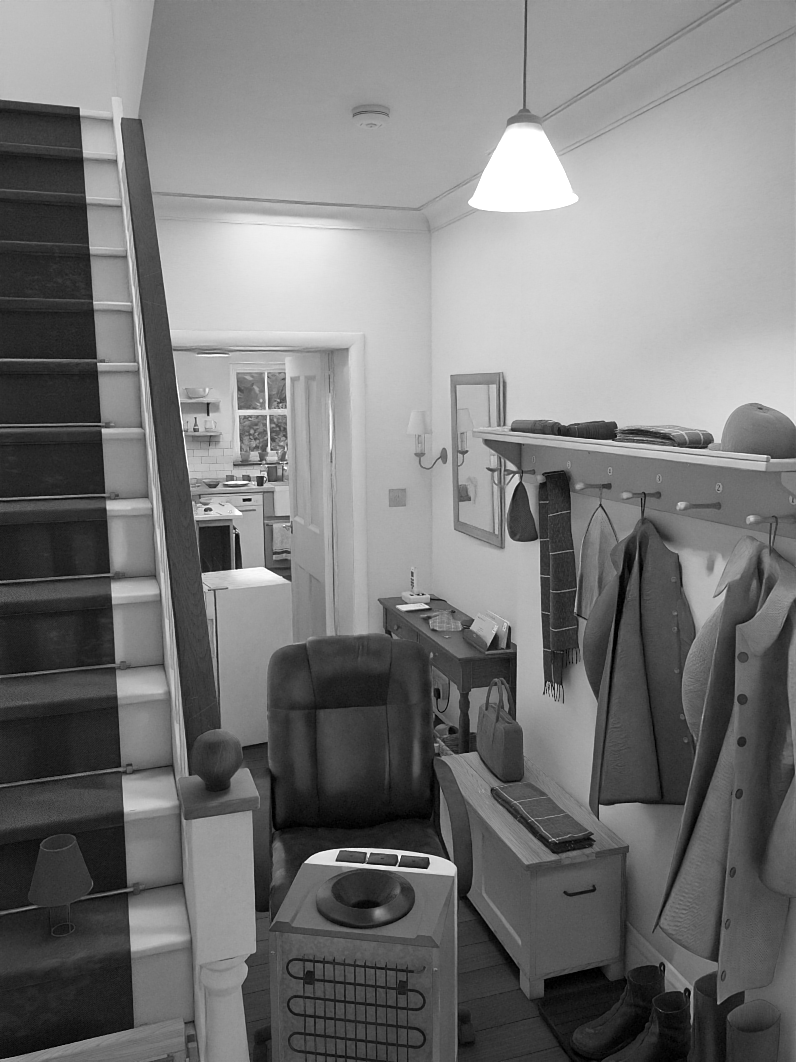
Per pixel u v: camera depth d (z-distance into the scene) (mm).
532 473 3281
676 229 2454
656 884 2725
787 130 2056
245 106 2782
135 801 2208
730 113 2231
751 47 2136
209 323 4207
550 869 2740
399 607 4358
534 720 3449
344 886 1744
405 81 2567
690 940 2096
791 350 2075
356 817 2806
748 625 2063
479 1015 2720
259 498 8863
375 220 4366
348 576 4694
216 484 8794
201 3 2053
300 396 5370
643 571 2544
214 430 9236
